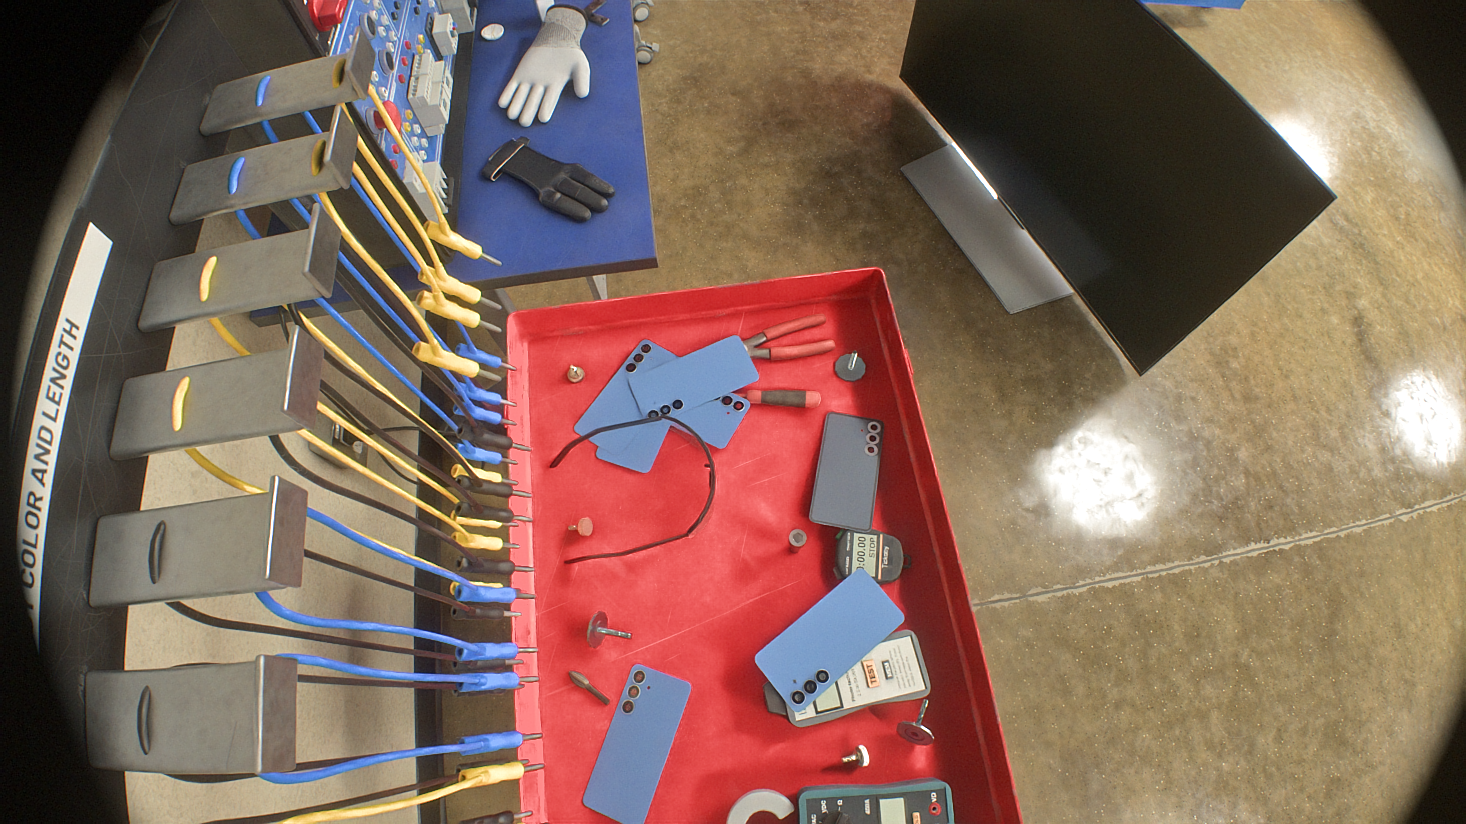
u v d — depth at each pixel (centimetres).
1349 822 126.7
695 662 65.9
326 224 23.5
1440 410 166.4
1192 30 224.8
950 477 157.6
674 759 62.5
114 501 20.7
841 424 75.3
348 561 113.0
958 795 61.4
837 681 62.4
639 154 97.0
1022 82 156.6
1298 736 134.8
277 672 17.6
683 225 184.7
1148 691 139.3
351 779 101.4
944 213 186.1
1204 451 160.7
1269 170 108.6
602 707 64.2
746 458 74.0
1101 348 171.4
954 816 60.7
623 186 94.6
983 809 60.9
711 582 68.8
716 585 68.7
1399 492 156.8
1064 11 134.2
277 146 25.8
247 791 77.0
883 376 78.0
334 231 24.1
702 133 197.9
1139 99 127.9
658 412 75.1
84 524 19.1
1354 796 128.9
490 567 42.0
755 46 213.3
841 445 74.0
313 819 20.3
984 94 171.5
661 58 210.8
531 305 174.5
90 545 19.2
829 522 69.4
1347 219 191.9
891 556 68.2
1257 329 174.7
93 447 19.9
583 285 177.0
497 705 137.6
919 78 194.3
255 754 16.1
